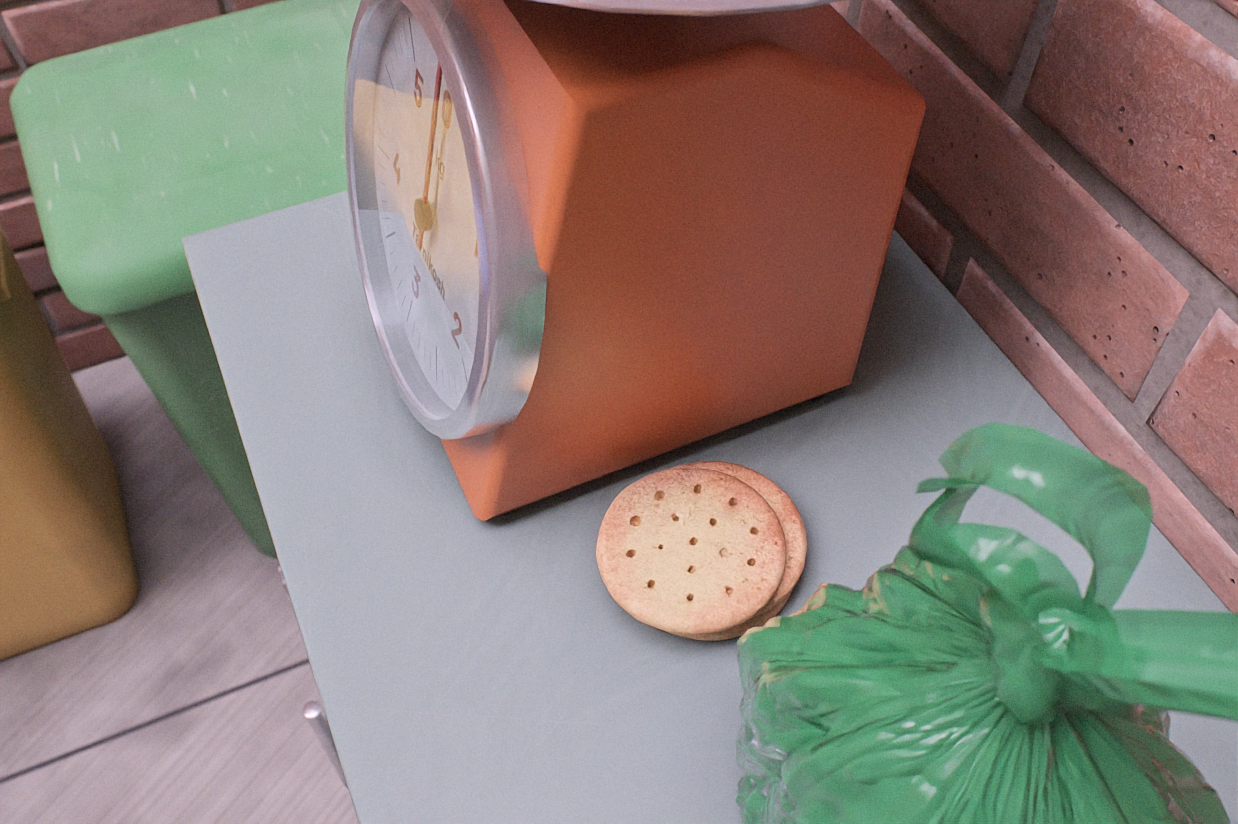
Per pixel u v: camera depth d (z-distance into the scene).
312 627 0.407
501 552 0.426
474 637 0.404
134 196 0.919
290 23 1.072
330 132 0.971
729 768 0.375
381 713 0.387
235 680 1.244
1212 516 0.411
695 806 0.367
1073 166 0.418
